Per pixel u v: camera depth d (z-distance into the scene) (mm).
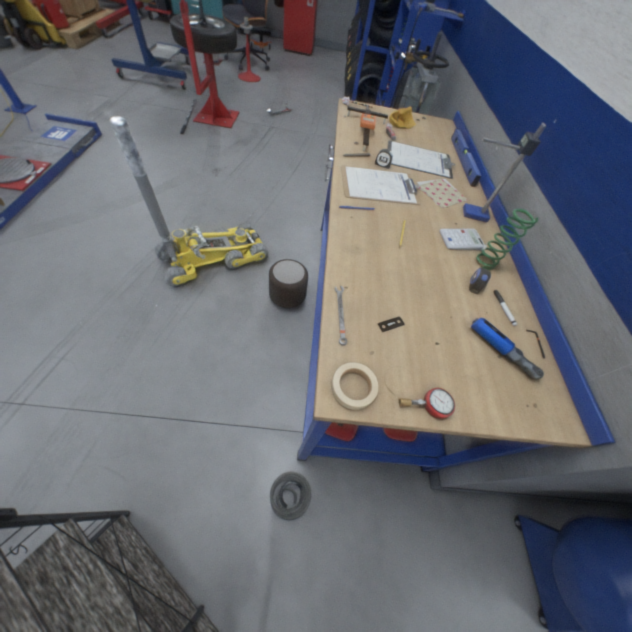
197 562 1150
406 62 2084
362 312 820
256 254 1974
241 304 1849
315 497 1327
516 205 1082
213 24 2628
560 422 718
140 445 1343
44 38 3441
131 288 1800
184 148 2718
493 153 1268
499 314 890
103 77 3264
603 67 807
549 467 811
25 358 1483
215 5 4224
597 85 818
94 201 2171
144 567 1066
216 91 2924
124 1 4432
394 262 952
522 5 1202
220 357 1634
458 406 704
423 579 1219
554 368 807
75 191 2201
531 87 1084
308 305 1919
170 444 1362
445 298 895
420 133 1524
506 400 731
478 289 907
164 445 1357
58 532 828
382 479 1407
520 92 1143
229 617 1079
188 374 1556
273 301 1830
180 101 3208
